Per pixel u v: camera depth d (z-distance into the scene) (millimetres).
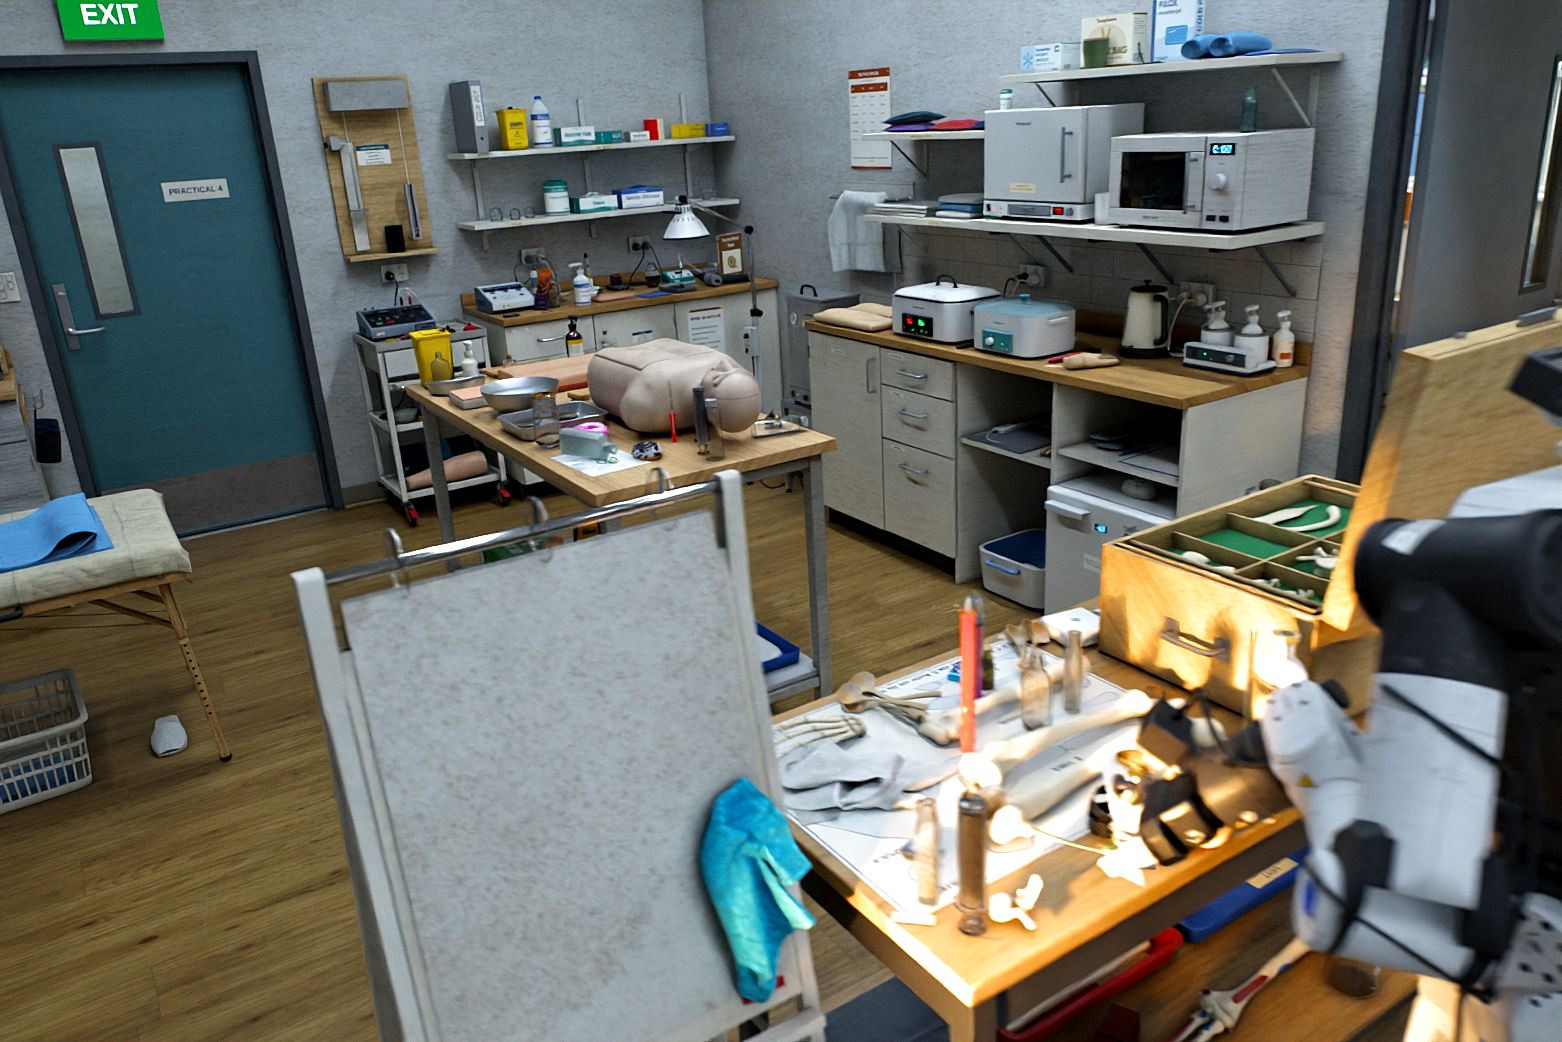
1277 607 1689
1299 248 3490
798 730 1749
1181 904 1536
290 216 5203
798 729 1827
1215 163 3212
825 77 5271
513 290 5520
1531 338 1543
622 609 1293
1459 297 3524
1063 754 1715
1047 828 1544
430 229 5535
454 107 5424
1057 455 3776
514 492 5693
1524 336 1529
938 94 4670
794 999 2373
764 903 1397
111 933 2692
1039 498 4483
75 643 4290
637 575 1300
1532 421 1657
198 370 5235
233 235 5174
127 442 5153
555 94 5714
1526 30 3353
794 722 1762
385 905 1181
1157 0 3581
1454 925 873
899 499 4524
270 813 3135
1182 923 2131
